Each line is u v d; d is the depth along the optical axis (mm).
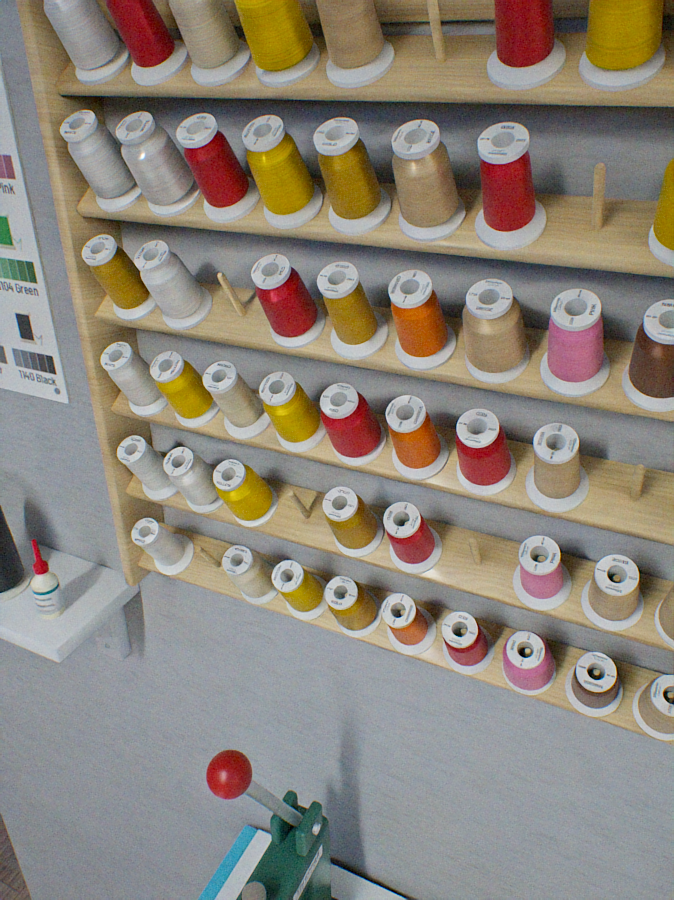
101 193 548
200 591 791
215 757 573
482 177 413
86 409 744
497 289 439
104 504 799
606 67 374
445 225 455
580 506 500
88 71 515
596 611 518
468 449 484
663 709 500
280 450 591
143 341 669
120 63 514
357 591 600
